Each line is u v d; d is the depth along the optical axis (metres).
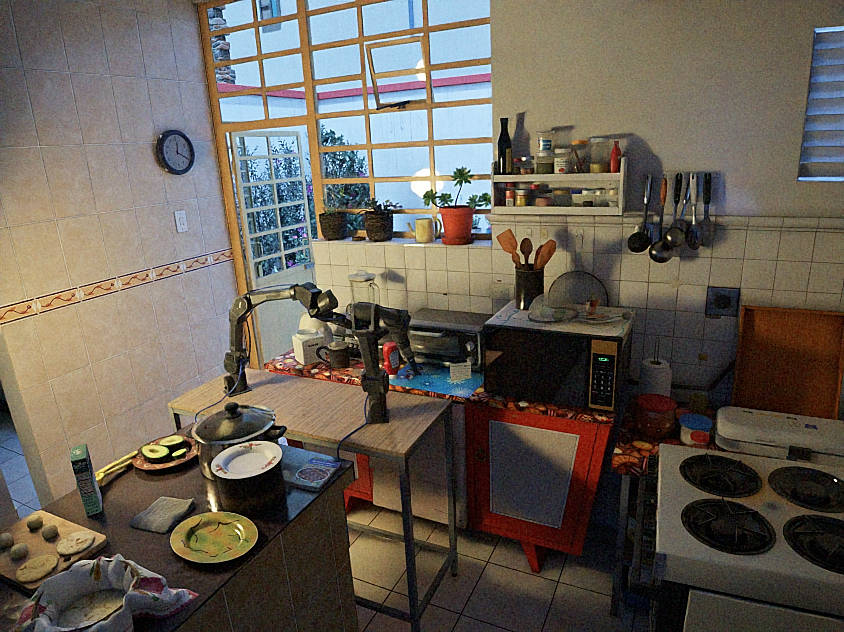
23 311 2.237
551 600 2.172
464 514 2.261
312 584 1.524
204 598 1.160
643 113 1.994
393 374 2.292
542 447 2.052
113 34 2.469
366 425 1.929
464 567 2.376
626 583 2.223
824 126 1.786
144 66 2.633
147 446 1.727
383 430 1.889
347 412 2.034
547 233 2.278
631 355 2.272
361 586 2.298
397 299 2.701
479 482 2.222
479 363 2.275
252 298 2.089
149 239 2.759
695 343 2.145
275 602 1.380
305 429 1.923
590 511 2.036
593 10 1.963
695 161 1.965
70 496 1.545
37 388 2.315
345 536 1.663
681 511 1.363
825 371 1.914
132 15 2.544
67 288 2.401
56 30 2.237
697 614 1.251
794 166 1.833
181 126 2.866
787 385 1.971
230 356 2.182
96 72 2.418
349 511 2.786
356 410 2.046
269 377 2.393
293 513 1.435
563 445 2.010
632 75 1.972
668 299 2.142
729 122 1.881
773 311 1.976
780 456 1.764
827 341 1.906
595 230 2.188
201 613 1.152
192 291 3.038
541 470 2.083
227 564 1.259
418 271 2.603
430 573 2.352
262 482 1.418
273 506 1.457
